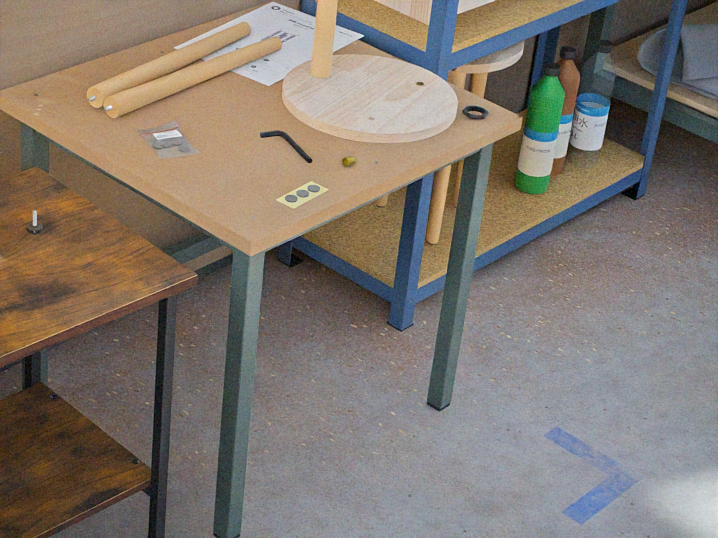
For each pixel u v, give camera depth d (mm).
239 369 2602
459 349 3121
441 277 3422
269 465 2983
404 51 3121
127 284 2430
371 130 2726
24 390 2842
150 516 2715
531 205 3682
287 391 3176
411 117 2781
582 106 3784
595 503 2987
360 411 3147
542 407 3218
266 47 2949
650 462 3106
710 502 3023
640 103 4032
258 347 3289
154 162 2598
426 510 2923
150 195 2552
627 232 3828
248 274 2508
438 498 2954
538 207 3677
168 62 2843
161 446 2627
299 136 2721
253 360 2616
